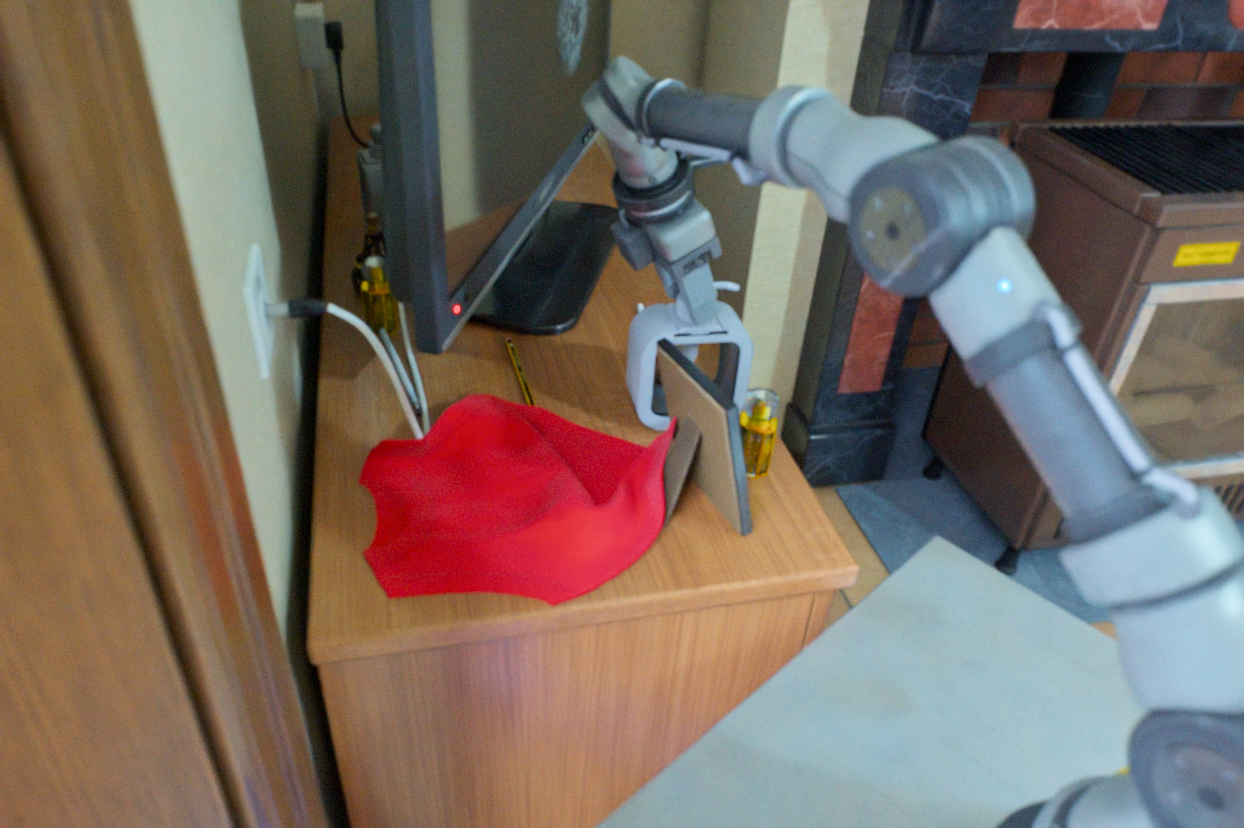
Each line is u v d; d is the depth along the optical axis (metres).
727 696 0.883
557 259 1.216
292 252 1.037
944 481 1.912
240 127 0.747
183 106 0.539
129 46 0.356
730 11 1.645
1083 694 0.748
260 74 0.906
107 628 0.391
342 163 1.485
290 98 1.184
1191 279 1.341
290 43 1.257
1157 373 1.697
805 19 1.432
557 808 0.923
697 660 0.839
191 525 0.402
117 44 0.341
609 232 1.295
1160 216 1.247
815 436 1.784
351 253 1.228
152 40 0.479
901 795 0.663
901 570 0.852
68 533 0.360
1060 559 1.740
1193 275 1.336
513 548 0.790
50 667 0.396
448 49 0.782
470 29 0.825
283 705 0.567
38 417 0.329
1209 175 1.370
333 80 1.671
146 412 0.351
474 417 0.898
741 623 0.824
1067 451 0.457
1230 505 1.690
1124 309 1.352
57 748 0.425
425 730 0.803
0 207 0.286
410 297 0.903
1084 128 1.520
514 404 0.962
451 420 0.886
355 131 1.609
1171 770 0.442
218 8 0.695
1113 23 1.438
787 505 0.863
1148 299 1.335
